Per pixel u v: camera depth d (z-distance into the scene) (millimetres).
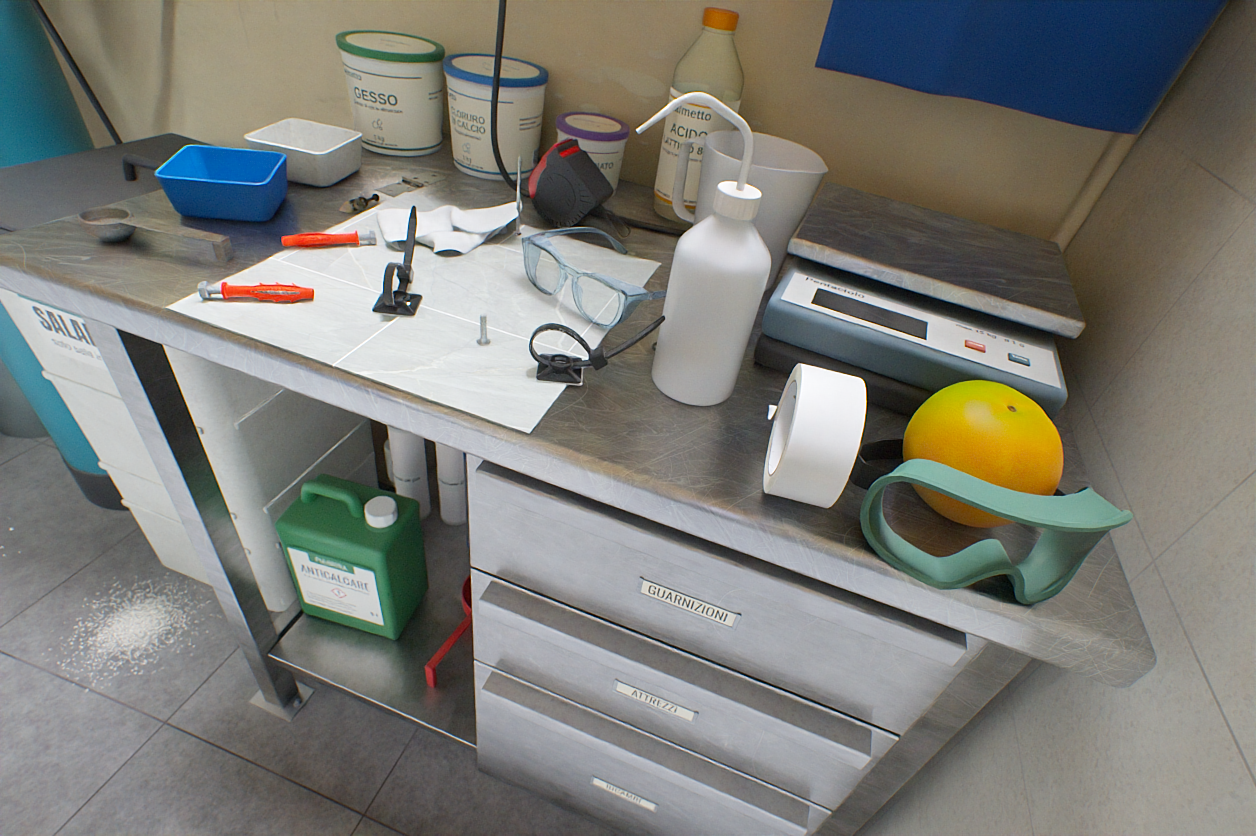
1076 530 365
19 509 1401
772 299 554
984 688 522
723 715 640
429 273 633
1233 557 401
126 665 1177
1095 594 431
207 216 655
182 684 1164
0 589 1259
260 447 1049
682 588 545
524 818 1073
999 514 365
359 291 589
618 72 862
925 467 400
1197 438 463
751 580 472
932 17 659
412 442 1166
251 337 513
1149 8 606
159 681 1163
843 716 576
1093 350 646
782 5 759
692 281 464
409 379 499
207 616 1267
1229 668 379
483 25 885
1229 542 407
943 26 656
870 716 561
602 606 600
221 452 996
